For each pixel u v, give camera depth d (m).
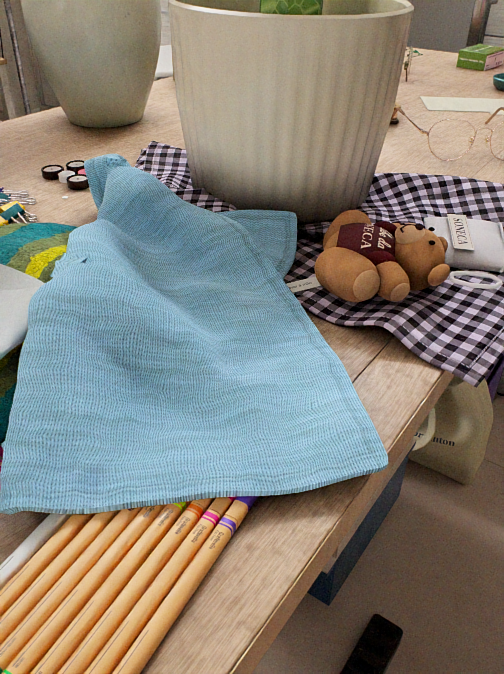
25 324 0.335
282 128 0.483
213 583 0.260
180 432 0.319
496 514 1.216
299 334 0.391
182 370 0.337
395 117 0.826
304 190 0.521
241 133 0.494
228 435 0.320
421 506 1.230
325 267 0.433
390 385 0.370
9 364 0.331
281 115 0.477
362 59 0.464
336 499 0.298
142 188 0.503
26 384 0.302
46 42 0.716
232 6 0.594
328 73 0.459
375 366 0.385
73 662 0.225
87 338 0.326
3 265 0.380
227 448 0.311
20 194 0.607
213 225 0.474
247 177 0.519
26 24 0.730
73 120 0.799
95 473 0.291
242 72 0.463
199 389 0.334
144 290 0.352
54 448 0.289
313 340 0.385
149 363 0.335
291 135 0.485
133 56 0.736
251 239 0.470
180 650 0.236
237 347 0.371
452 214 0.529
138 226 0.505
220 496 0.287
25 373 0.306
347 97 0.475
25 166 0.675
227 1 0.588
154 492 0.285
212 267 0.459
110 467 0.295
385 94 0.501
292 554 0.272
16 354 0.337
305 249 0.507
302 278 0.473
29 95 3.310
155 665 0.231
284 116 0.477
